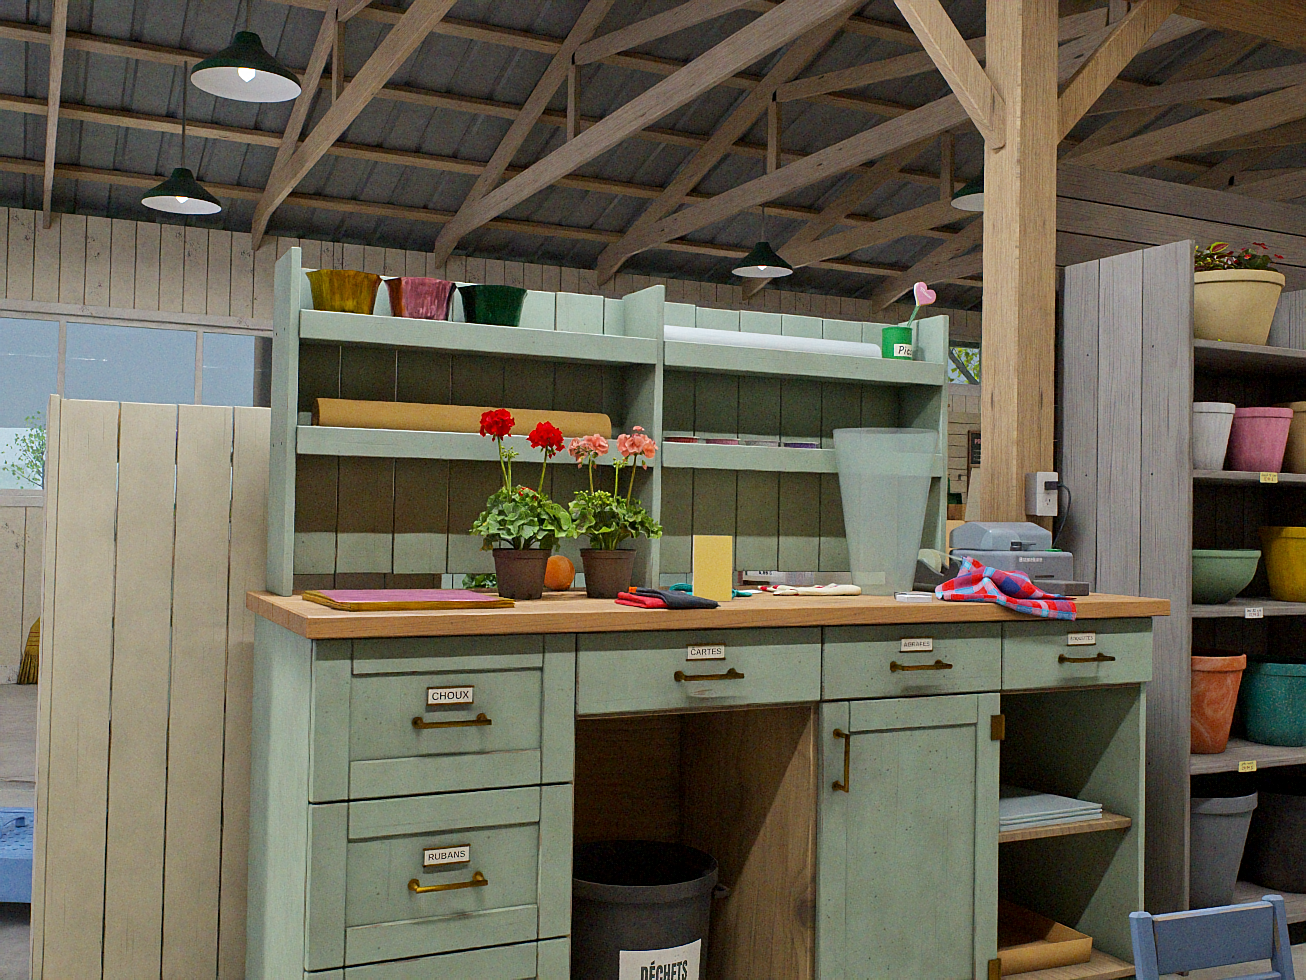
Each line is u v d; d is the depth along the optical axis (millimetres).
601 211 8580
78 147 7210
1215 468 3246
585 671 2241
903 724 2539
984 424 3502
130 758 2563
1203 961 1800
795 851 2507
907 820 2548
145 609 2579
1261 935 1842
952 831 2597
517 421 2663
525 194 7124
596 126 6242
